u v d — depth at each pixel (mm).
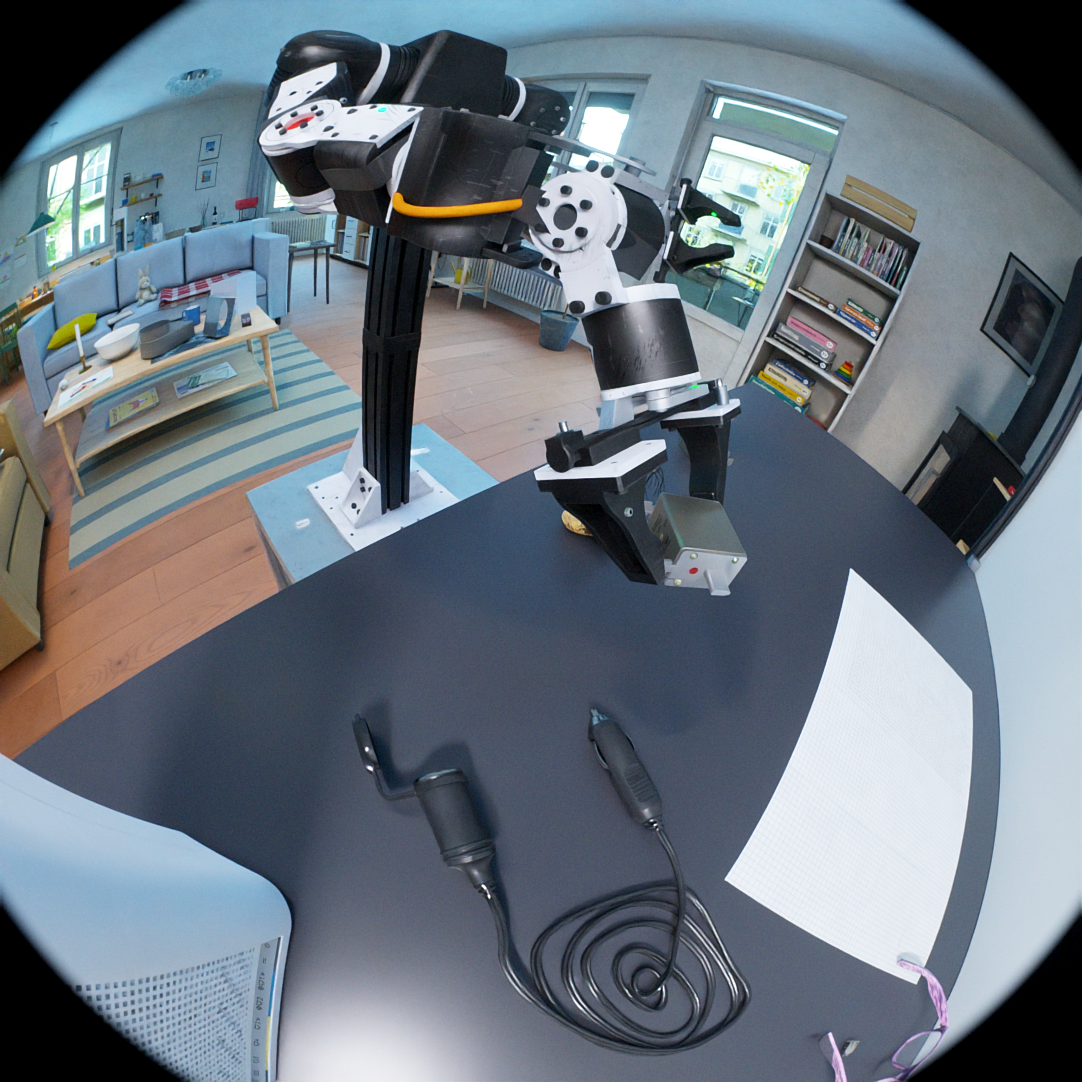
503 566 318
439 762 207
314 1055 51
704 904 165
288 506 679
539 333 2782
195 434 1407
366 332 499
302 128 127
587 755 229
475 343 2612
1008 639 376
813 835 201
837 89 792
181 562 1000
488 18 1156
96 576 828
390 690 230
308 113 128
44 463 988
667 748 241
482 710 236
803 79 879
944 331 1279
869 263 1259
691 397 204
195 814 135
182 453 1310
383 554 299
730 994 115
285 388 1787
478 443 1768
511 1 894
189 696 180
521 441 1851
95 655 677
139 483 1136
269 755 178
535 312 3229
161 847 75
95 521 946
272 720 193
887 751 257
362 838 164
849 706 288
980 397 1260
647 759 233
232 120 2044
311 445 1521
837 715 279
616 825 200
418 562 302
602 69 1572
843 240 1288
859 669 322
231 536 1128
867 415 1863
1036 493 424
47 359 979
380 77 189
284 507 675
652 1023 103
